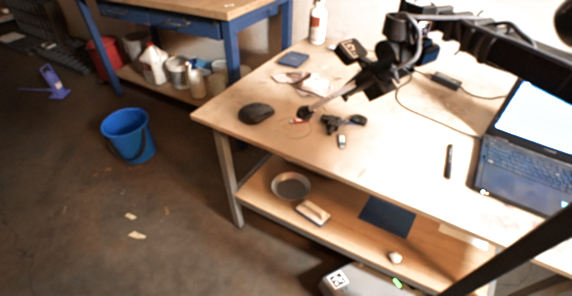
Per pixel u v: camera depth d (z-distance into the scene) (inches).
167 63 72.21
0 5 142.36
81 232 55.53
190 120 79.81
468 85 41.94
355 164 30.37
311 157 30.99
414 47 18.84
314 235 43.62
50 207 59.44
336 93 23.55
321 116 34.43
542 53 12.99
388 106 37.38
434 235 42.75
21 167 67.51
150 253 53.13
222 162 42.31
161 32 90.94
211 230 56.94
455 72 54.24
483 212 26.10
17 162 68.71
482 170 28.75
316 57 46.15
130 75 82.51
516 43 13.84
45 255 51.65
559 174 28.38
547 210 25.13
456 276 38.07
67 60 105.06
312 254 53.68
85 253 52.41
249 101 37.67
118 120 67.40
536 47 13.55
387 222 44.48
